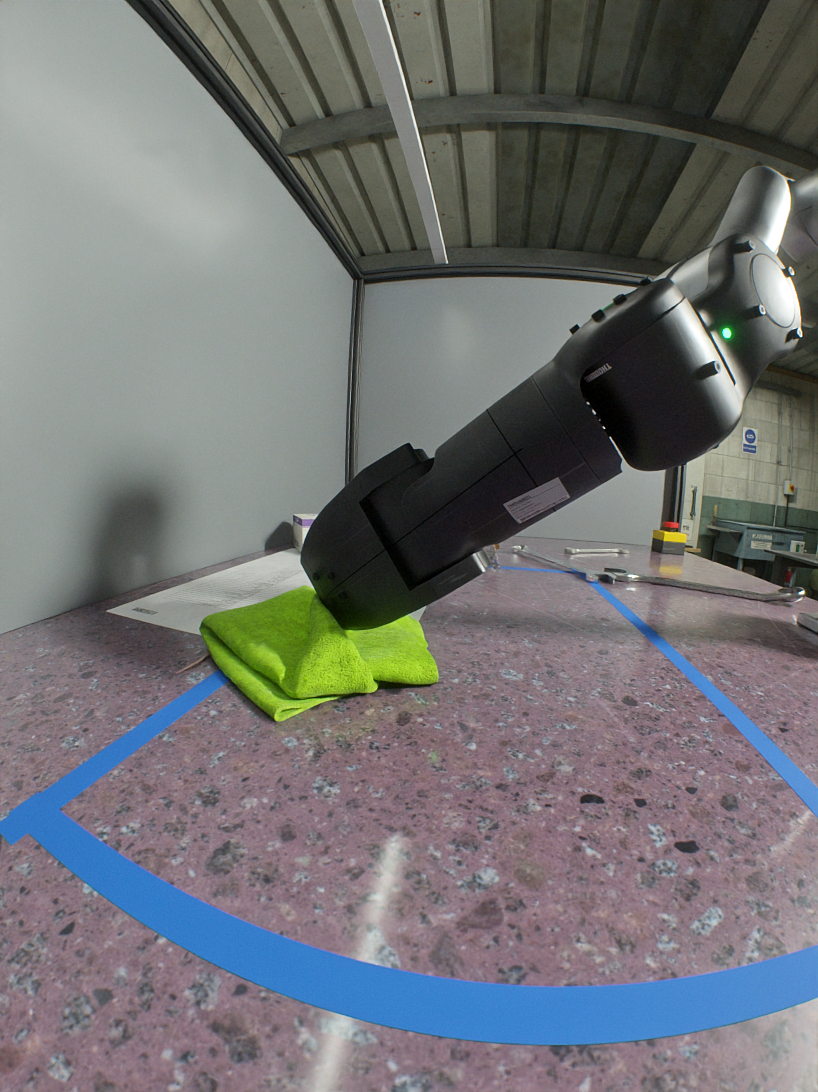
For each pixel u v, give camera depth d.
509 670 0.253
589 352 0.124
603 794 0.132
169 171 0.293
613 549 0.800
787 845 0.081
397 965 0.069
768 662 0.233
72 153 0.171
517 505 0.169
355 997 0.058
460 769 0.155
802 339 2.088
